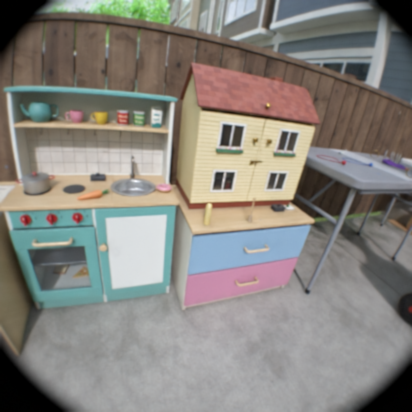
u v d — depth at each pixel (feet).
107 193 2.798
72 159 3.152
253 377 2.665
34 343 2.520
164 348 2.869
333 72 4.741
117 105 3.052
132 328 3.053
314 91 4.846
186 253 3.091
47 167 3.068
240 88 2.876
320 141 5.564
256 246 3.293
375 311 3.873
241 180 3.264
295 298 4.007
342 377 2.711
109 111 3.050
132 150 3.408
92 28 3.016
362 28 11.475
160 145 3.524
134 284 3.322
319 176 6.120
